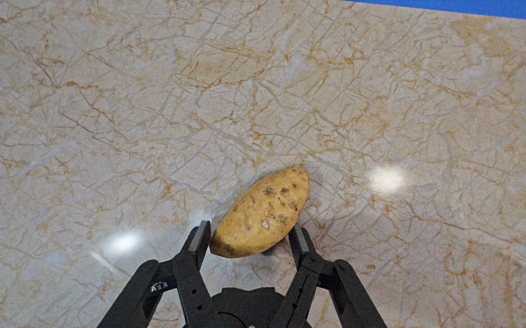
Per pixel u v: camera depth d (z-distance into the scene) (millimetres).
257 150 187
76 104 192
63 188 178
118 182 180
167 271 108
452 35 211
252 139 188
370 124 192
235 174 183
